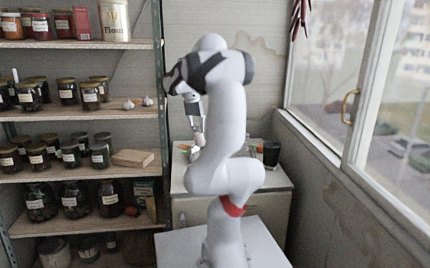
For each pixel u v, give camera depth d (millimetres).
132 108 1395
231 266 905
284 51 1629
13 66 1466
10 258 1541
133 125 1673
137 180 1665
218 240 930
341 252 1028
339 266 1045
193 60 784
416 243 701
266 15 1540
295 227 1454
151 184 1654
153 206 1576
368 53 868
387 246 791
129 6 1434
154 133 1710
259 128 1793
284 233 1377
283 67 1664
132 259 1708
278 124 1661
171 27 1498
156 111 1379
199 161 845
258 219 1233
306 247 1328
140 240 1710
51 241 1750
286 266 1002
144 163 1502
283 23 1569
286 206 1315
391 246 775
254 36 1574
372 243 854
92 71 1528
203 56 795
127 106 1375
